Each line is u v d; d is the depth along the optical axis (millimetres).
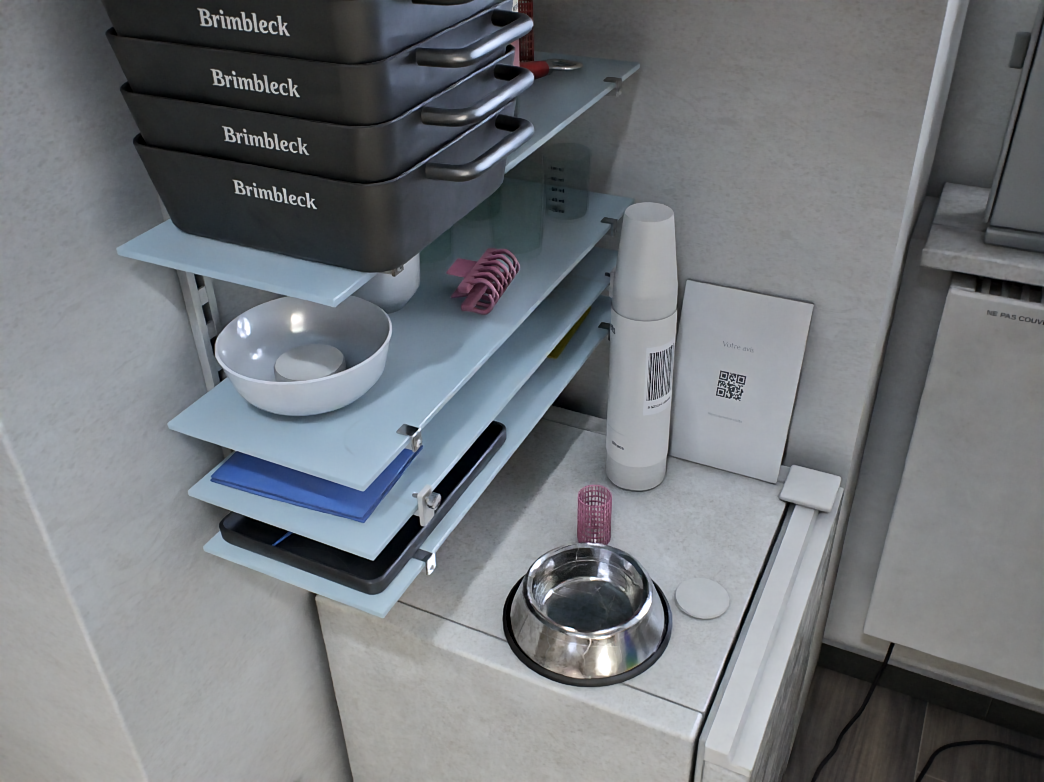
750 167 1057
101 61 654
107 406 729
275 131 599
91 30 641
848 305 1090
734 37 992
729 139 1051
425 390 803
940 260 1190
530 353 977
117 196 692
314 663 1096
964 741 1596
